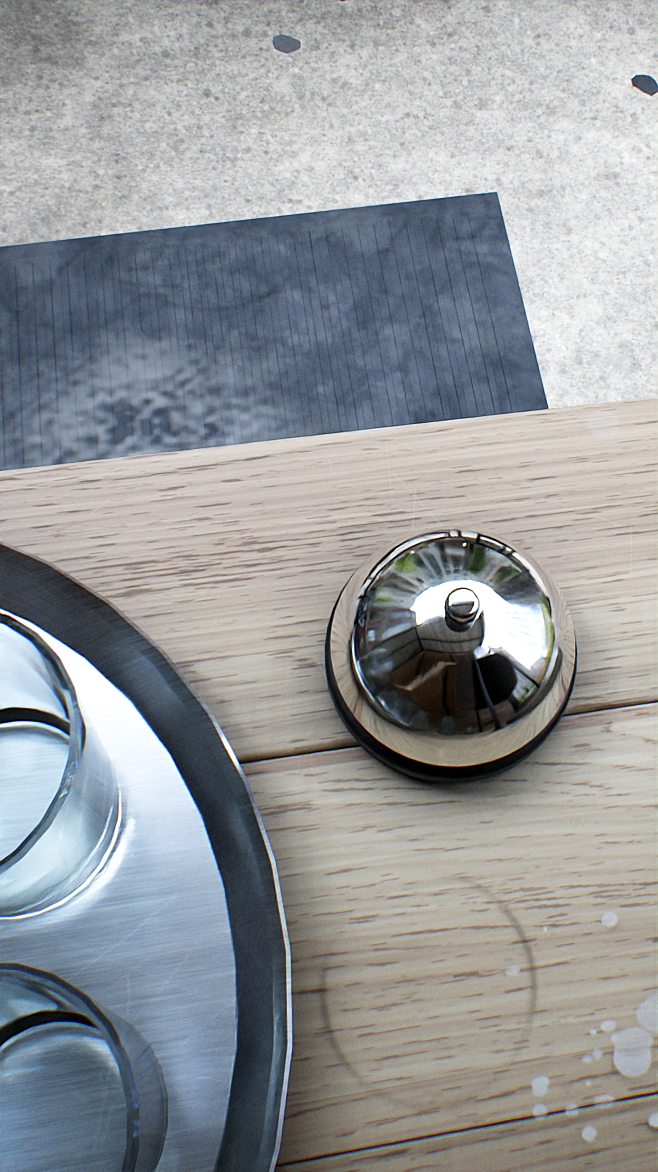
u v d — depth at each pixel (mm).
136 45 1718
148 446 1457
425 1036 391
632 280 1613
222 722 428
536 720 409
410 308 1564
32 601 431
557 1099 386
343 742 429
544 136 1703
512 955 403
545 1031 394
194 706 410
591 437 486
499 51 1762
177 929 395
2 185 1603
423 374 1525
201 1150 370
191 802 412
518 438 483
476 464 477
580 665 446
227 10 1757
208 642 440
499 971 401
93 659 428
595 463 481
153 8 1749
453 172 1666
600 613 455
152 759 417
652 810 426
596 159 1693
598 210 1657
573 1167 379
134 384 1491
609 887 414
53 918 394
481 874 413
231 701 432
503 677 398
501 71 1747
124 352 1507
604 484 478
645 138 1715
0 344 1500
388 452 477
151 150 1644
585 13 1805
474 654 395
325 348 1531
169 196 1615
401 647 398
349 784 423
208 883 402
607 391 1540
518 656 401
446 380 1525
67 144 1639
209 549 455
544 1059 391
